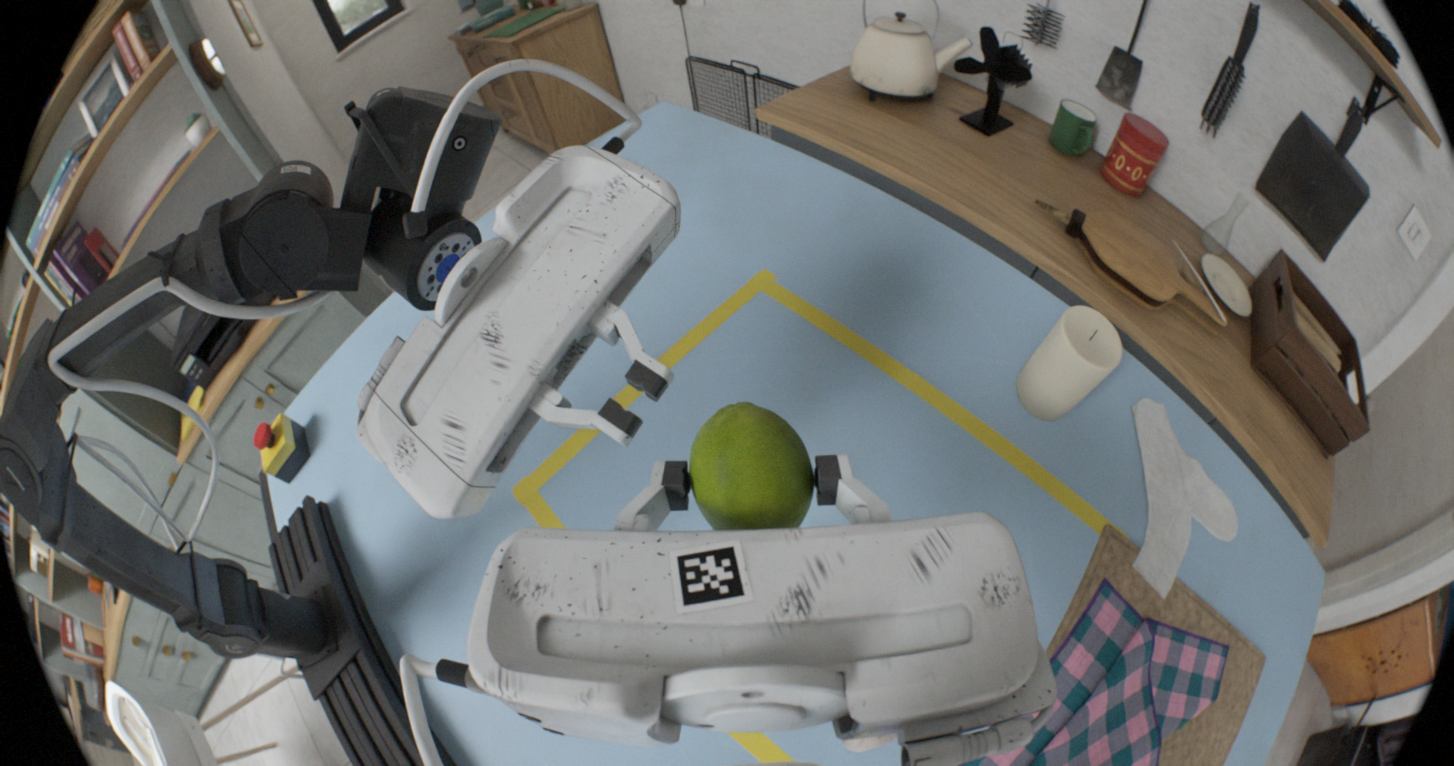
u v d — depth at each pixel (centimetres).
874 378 45.2
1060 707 27.6
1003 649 11.3
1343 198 21.8
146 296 7.6
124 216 35.8
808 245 54.5
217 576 20.0
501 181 216.1
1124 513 35.3
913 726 11.0
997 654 11.2
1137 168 58.1
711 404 45.5
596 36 160.6
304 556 36.1
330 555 37.1
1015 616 12.1
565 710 10.3
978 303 48.5
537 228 20.6
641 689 11.1
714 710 11.5
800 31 105.5
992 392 43.2
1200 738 20.9
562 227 20.8
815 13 97.2
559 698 10.3
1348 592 38.7
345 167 208.0
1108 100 60.9
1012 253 63.5
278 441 42.5
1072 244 58.0
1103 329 33.5
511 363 18.9
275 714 88.3
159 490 56.3
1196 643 26.5
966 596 13.1
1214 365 45.7
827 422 43.5
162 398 11.6
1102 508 36.0
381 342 55.0
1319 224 30.5
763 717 11.6
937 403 43.3
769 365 47.0
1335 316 33.2
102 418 32.3
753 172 62.5
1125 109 59.1
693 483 19.9
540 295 19.7
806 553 15.2
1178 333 49.0
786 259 53.6
